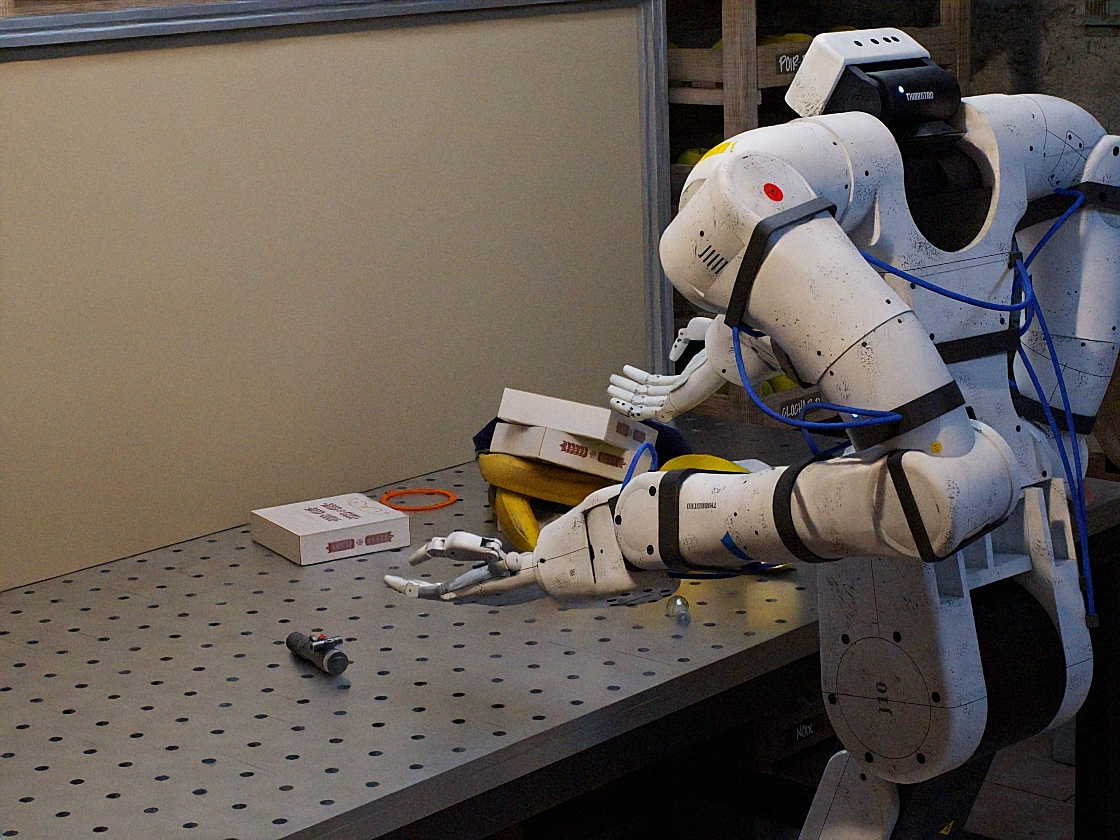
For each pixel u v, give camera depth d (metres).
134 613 2.469
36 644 2.375
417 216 2.955
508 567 2.097
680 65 3.393
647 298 3.294
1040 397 2.031
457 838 2.028
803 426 1.750
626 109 3.221
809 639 2.361
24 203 2.522
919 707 1.972
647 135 3.243
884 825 2.076
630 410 2.567
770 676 2.337
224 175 2.719
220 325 2.742
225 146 2.715
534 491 2.636
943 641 1.945
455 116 2.982
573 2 3.116
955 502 1.733
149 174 2.640
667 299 3.294
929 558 1.761
